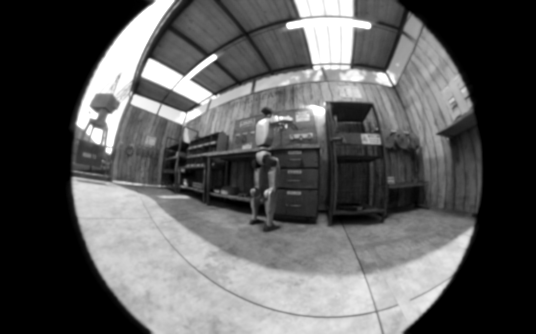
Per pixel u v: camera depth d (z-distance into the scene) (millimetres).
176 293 154
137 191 1373
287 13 784
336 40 1245
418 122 943
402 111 1293
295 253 655
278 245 772
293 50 1768
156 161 2777
